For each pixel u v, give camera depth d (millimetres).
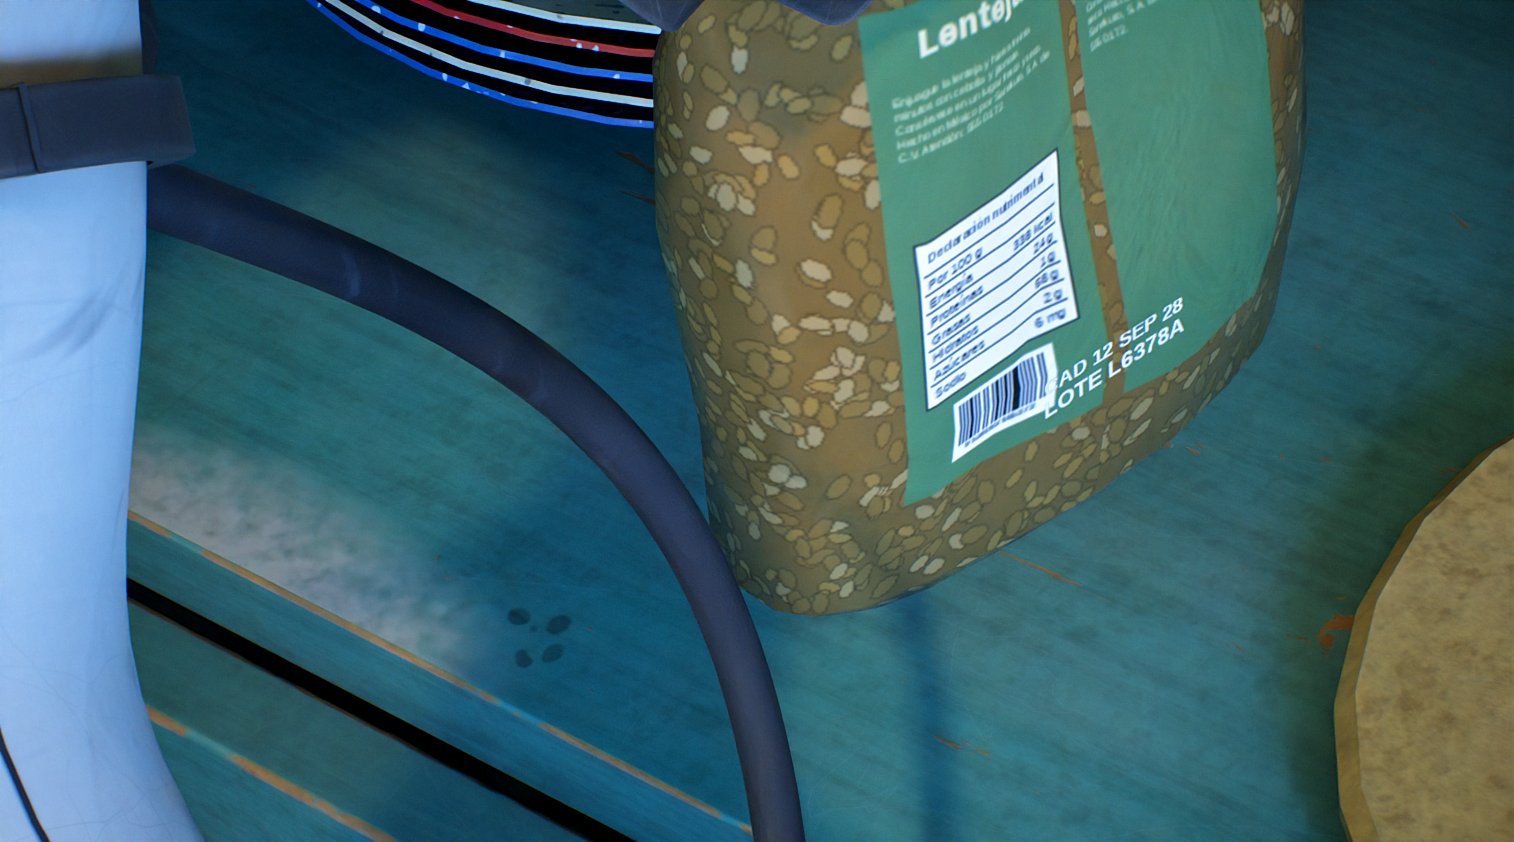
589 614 611
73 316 244
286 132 698
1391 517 612
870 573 593
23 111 228
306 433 644
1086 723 587
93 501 251
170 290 671
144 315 667
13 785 236
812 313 552
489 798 612
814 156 538
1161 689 591
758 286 550
